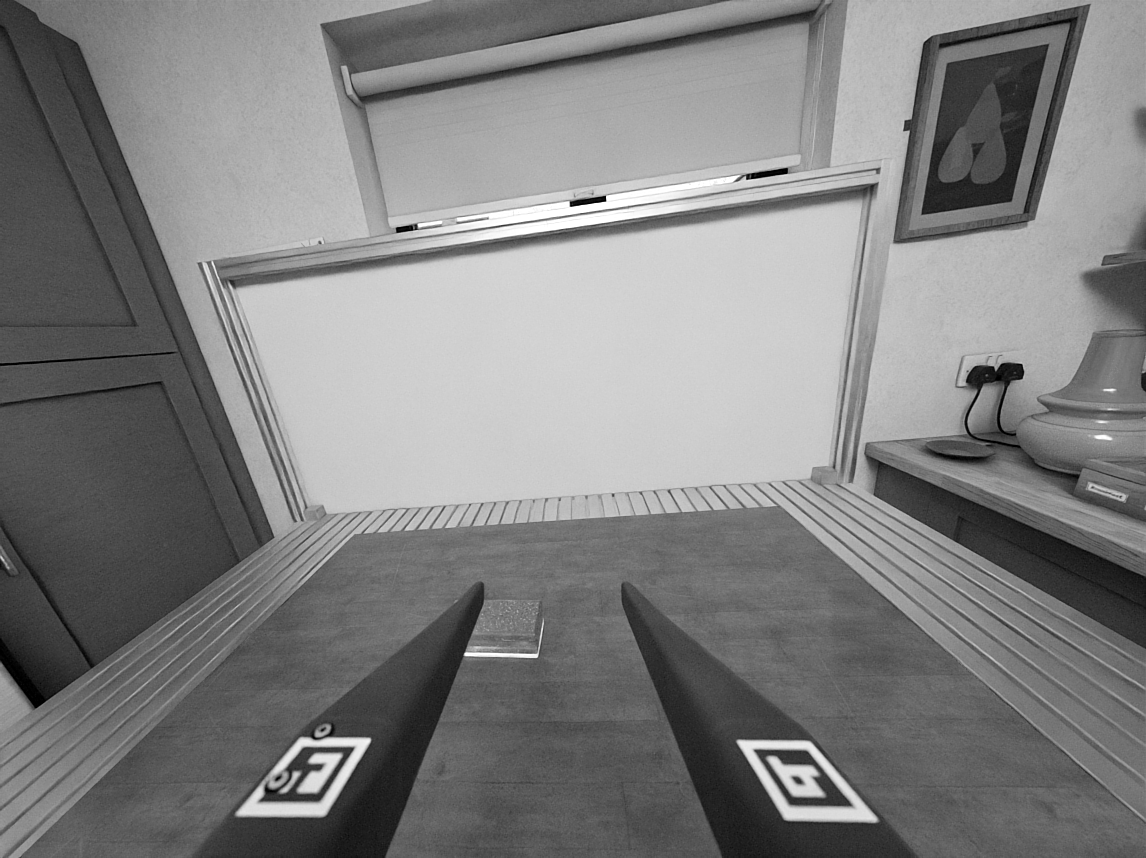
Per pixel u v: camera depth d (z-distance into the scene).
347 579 0.755
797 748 0.059
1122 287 0.906
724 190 0.729
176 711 0.510
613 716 0.435
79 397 0.807
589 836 0.337
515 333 0.880
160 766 0.442
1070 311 0.928
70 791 0.429
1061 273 0.904
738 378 0.878
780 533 0.737
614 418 0.928
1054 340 0.951
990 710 0.399
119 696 0.546
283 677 0.542
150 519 0.915
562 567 0.712
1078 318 0.932
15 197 0.742
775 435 0.915
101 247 0.870
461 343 0.896
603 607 0.601
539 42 0.860
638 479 0.976
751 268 0.804
